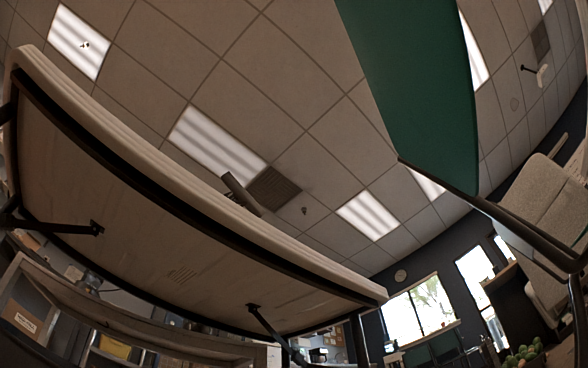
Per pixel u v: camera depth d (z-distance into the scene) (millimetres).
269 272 497
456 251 3226
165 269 510
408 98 269
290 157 2728
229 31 1928
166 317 1563
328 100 2344
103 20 1683
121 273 540
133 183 318
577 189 430
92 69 1974
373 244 3735
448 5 131
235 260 474
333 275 491
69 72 1938
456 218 3507
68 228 358
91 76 2020
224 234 395
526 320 982
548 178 602
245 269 496
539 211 631
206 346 554
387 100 319
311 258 469
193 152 2659
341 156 2730
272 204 3147
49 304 1136
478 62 1980
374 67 294
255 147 2645
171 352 754
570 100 1984
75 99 258
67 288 461
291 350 572
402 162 413
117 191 361
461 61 157
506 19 1581
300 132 2550
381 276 4200
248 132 2538
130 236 440
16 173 315
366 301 579
